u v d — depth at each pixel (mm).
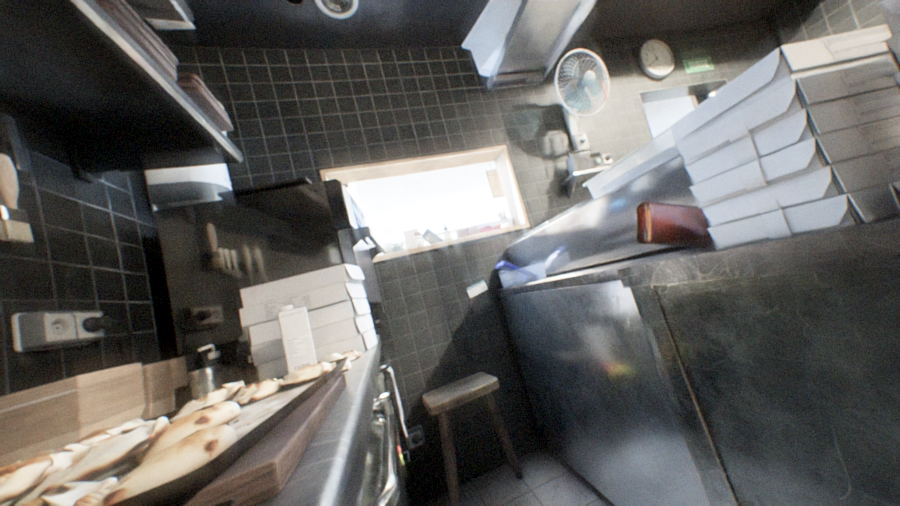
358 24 1778
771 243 497
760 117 486
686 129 585
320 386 441
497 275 1891
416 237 1830
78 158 1032
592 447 1231
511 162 2058
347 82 1875
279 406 390
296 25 1702
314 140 1765
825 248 449
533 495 1422
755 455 629
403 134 1904
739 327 592
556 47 1701
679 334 709
